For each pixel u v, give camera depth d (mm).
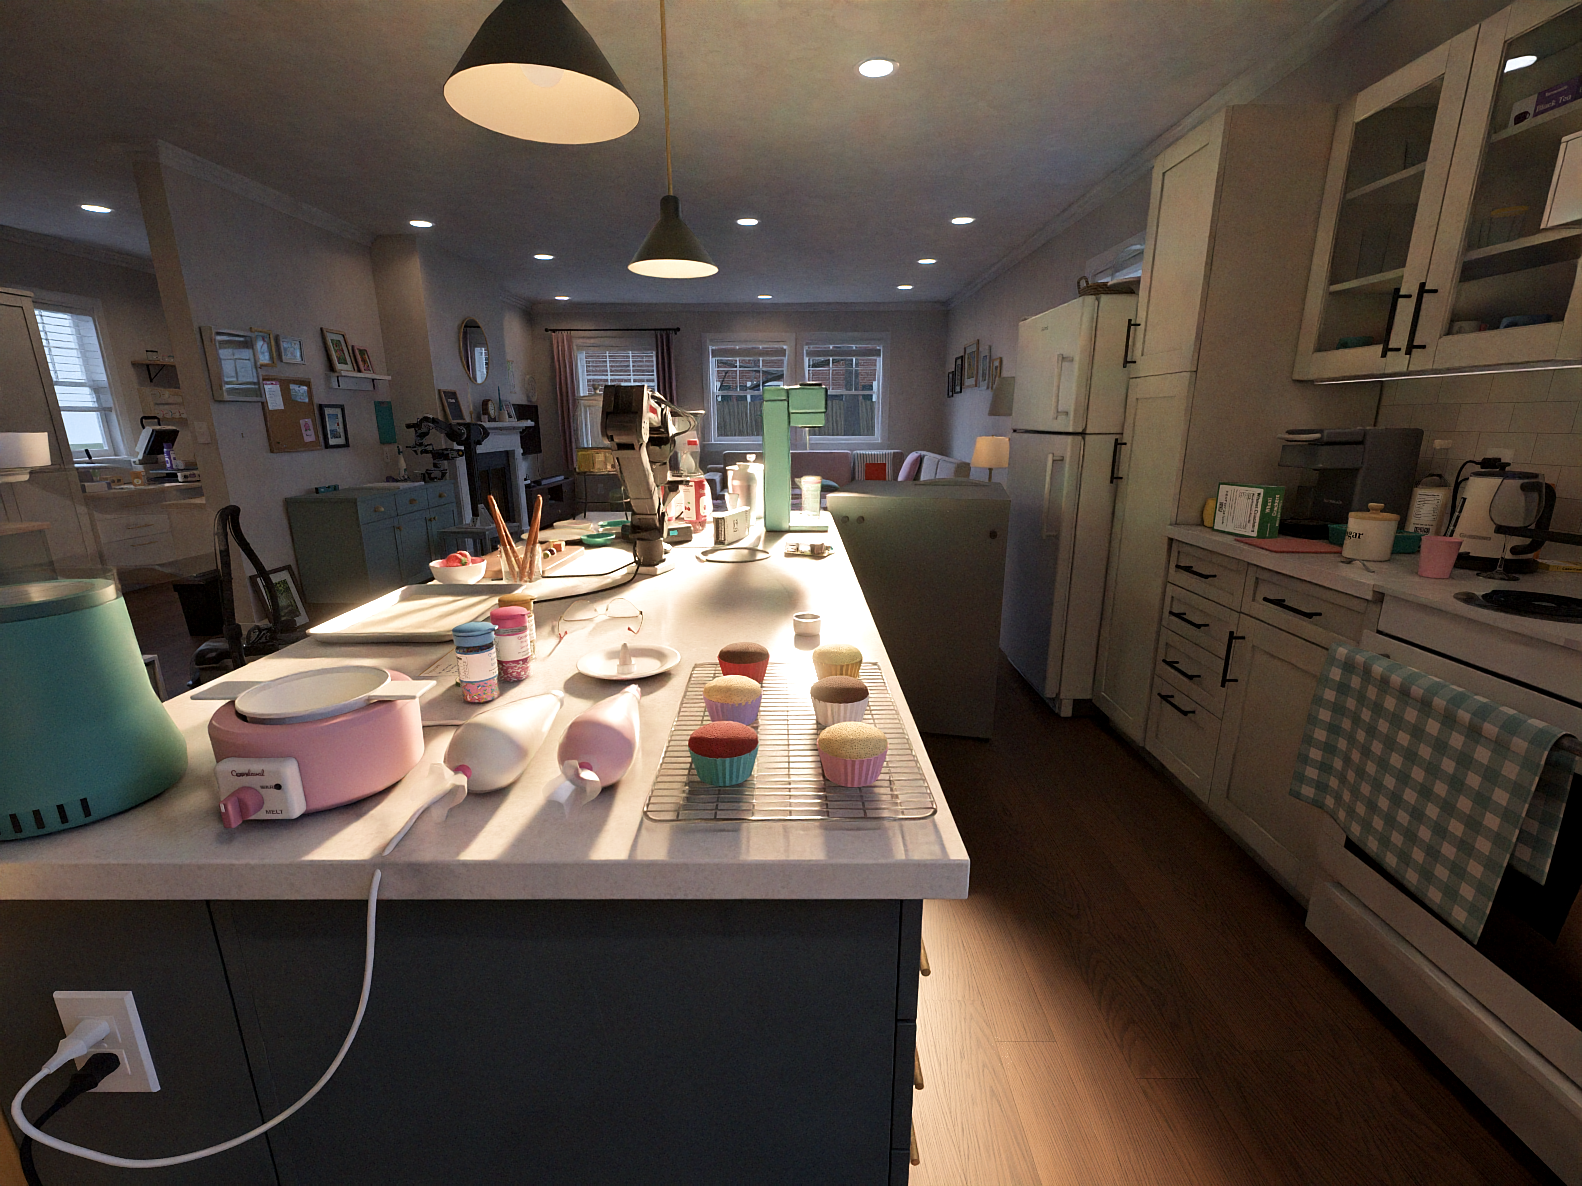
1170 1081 1364
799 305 8318
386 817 627
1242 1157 1223
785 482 2157
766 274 6672
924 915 1822
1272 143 2033
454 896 573
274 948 623
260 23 2422
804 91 2943
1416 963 1357
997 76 2820
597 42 2553
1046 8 2353
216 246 3824
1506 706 1207
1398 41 2157
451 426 4915
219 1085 663
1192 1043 1446
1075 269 4621
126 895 575
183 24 2427
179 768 684
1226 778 2042
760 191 4235
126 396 5862
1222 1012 1521
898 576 2691
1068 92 2962
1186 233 2230
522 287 7276
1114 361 2612
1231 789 2031
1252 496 2022
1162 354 2362
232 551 3984
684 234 1863
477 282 6199
